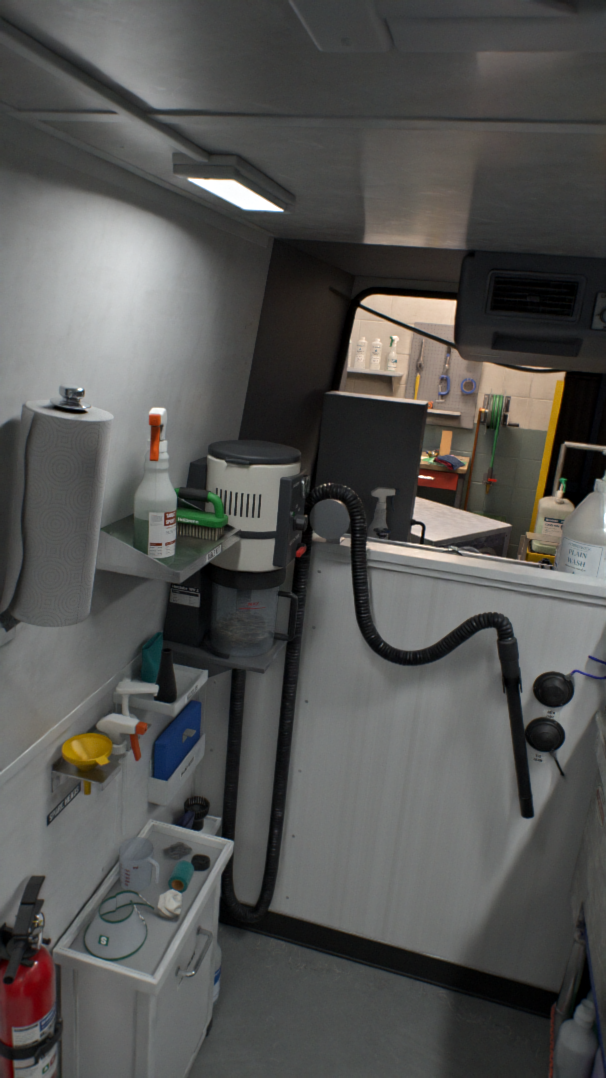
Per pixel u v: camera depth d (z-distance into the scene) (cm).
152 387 124.7
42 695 117.0
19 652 106.5
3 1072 117.5
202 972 166.0
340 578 175.1
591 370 185.2
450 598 169.2
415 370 543.0
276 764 186.8
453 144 71.7
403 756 183.1
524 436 537.0
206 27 48.3
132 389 117.9
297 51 51.1
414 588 170.8
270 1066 172.5
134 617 145.1
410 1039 182.3
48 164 83.3
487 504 557.0
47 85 64.3
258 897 207.0
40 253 86.3
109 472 118.1
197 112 68.6
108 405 111.8
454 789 181.7
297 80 57.1
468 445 549.3
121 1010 136.7
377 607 174.5
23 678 109.7
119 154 90.1
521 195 93.0
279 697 188.1
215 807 202.7
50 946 135.3
